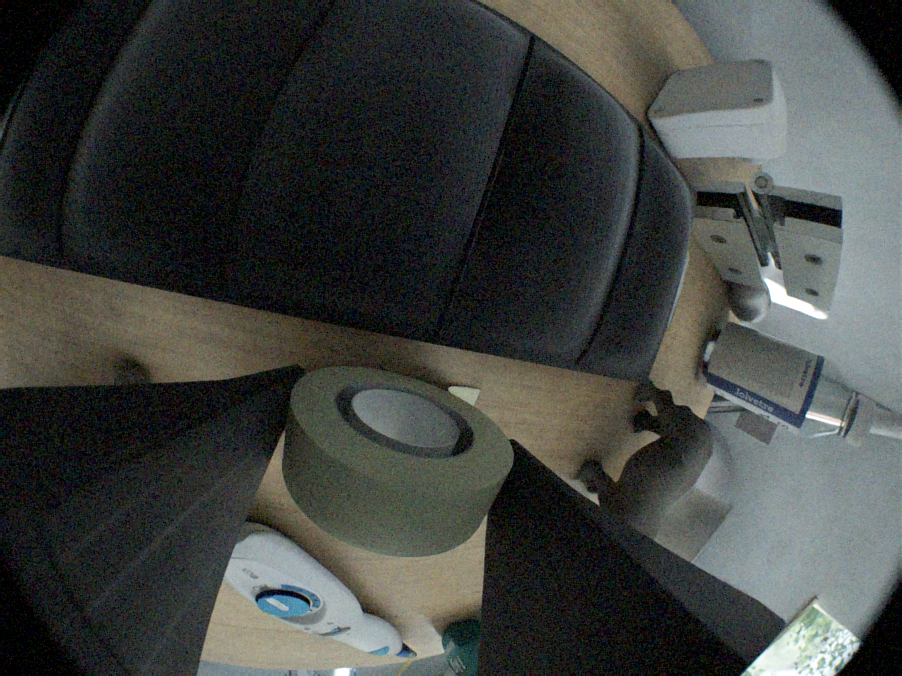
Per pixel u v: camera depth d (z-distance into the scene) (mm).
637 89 102
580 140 69
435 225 66
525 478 66
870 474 403
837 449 662
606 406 154
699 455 118
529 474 65
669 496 122
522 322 86
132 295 56
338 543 112
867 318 243
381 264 64
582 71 76
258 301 64
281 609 79
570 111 68
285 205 52
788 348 132
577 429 149
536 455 141
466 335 89
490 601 55
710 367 185
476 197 72
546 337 92
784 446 985
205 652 100
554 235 76
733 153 82
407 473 51
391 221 59
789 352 130
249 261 57
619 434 171
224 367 76
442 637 184
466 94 55
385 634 123
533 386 125
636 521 124
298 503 53
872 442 448
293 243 56
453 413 86
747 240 113
